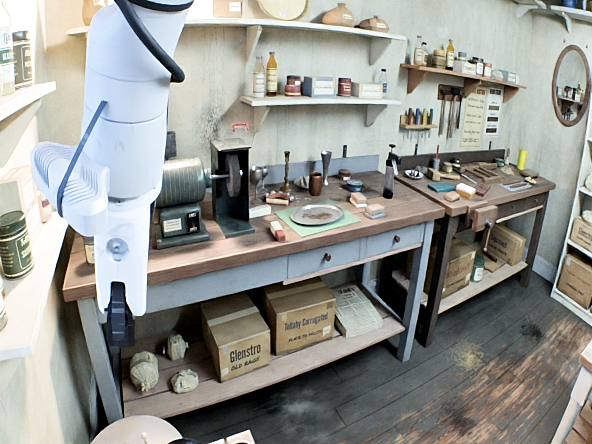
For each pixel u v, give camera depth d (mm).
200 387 1773
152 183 280
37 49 1254
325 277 2598
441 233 2166
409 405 1981
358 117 2313
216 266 1410
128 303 305
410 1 2217
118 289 298
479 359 2273
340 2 2008
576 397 1085
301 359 1985
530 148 3201
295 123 2128
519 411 1852
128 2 183
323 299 2025
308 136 2193
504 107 3026
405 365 2264
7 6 846
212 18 1532
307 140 2198
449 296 2553
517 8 2732
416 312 2176
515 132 3232
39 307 609
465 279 2614
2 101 531
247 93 1942
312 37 2004
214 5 1560
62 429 1105
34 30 1192
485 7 2550
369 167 2450
